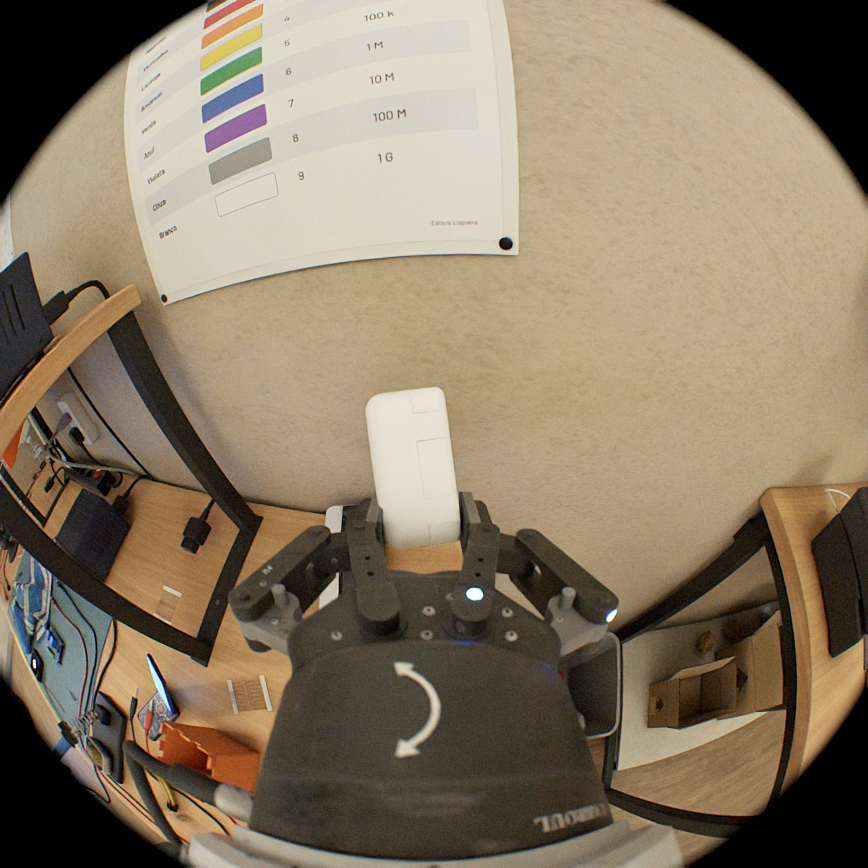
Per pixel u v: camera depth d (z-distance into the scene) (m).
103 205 0.139
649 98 0.085
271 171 0.150
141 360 0.215
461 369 0.258
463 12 0.061
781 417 0.220
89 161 0.088
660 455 0.289
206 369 0.289
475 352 0.245
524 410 0.278
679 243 0.153
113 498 0.457
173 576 0.353
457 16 0.064
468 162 0.145
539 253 0.184
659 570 0.478
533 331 0.225
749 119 0.054
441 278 0.207
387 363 0.263
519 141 0.133
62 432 0.505
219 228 0.179
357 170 0.153
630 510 0.359
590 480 0.330
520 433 0.297
